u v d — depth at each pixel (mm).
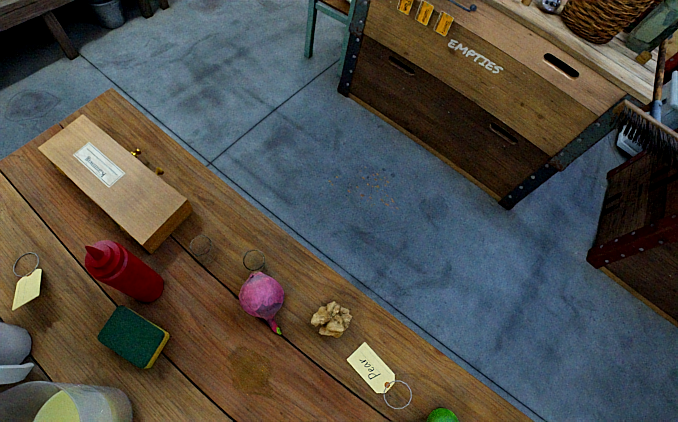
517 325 1419
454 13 1168
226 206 620
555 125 1217
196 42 1940
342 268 1429
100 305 505
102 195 543
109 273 378
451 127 1579
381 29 1423
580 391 1314
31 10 1428
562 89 1104
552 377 1328
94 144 586
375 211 1579
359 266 1445
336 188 1604
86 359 465
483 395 529
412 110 1661
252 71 1883
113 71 1749
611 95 1006
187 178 634
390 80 1611
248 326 531
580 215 1770
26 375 417
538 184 1463
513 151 1438
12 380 389
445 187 1704
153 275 492
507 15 1055
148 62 1814
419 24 1293
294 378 505
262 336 527
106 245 381
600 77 992
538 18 1043
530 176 1464
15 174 581
